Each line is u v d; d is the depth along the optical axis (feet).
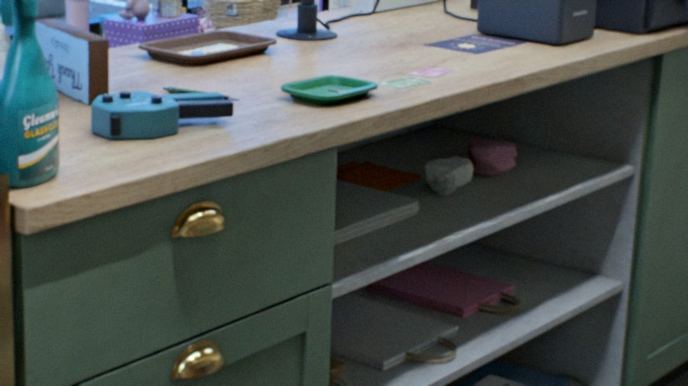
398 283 10.290
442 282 10.342
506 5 9.625
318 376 7.702
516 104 10.942
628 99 10.377
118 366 6.524
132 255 6.413
